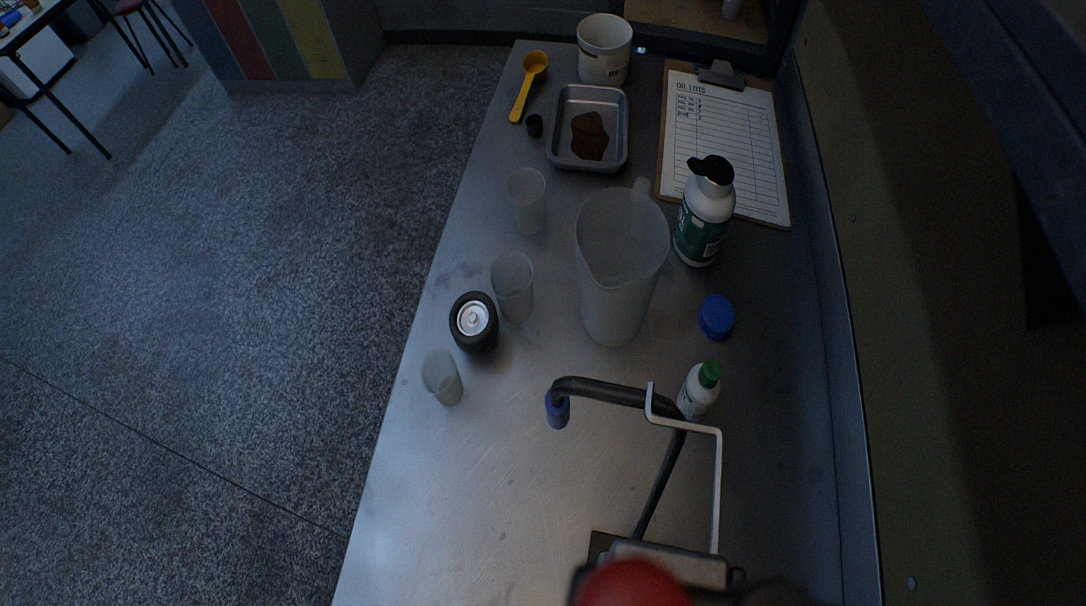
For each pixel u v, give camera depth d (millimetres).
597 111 691
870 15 431
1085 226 85
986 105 119
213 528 1237
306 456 1351
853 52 469
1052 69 95
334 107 2235
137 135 2351
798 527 397
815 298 518
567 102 703
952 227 292
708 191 464
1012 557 205
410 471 449
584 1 2065
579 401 478
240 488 1300
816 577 373
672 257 558
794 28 741
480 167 650
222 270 1751
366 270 1695
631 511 421
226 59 2221
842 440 415
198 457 1352
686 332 508
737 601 75
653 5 898
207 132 2268
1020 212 162
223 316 1633
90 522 1239
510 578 397
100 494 1287
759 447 439
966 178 280
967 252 274
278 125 2215
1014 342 226
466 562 405
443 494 437
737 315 514
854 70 466
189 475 1321
